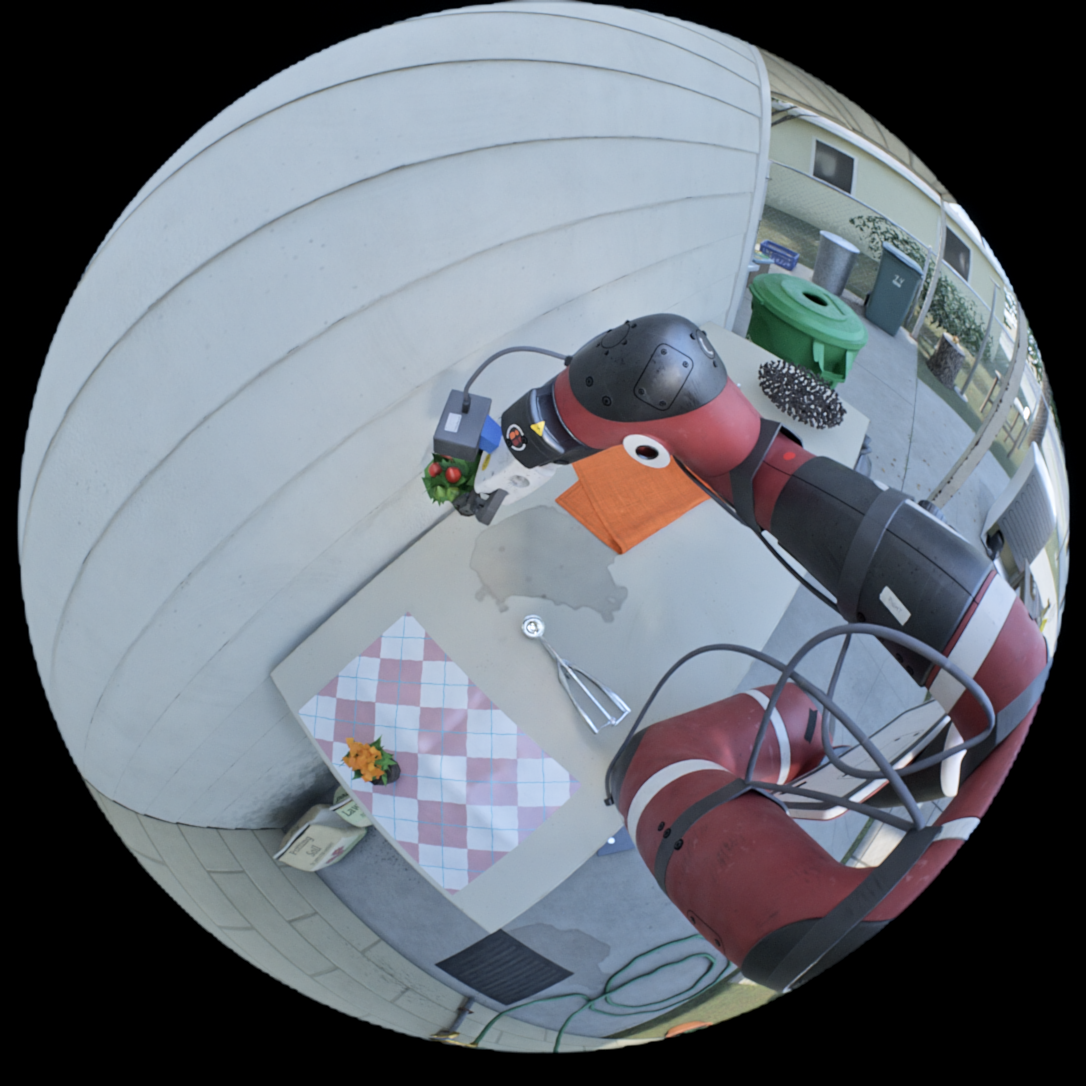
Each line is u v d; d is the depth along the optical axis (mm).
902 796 93
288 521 505
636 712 561
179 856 384
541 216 486
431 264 428
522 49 222
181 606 409
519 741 544
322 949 514
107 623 292
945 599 144
